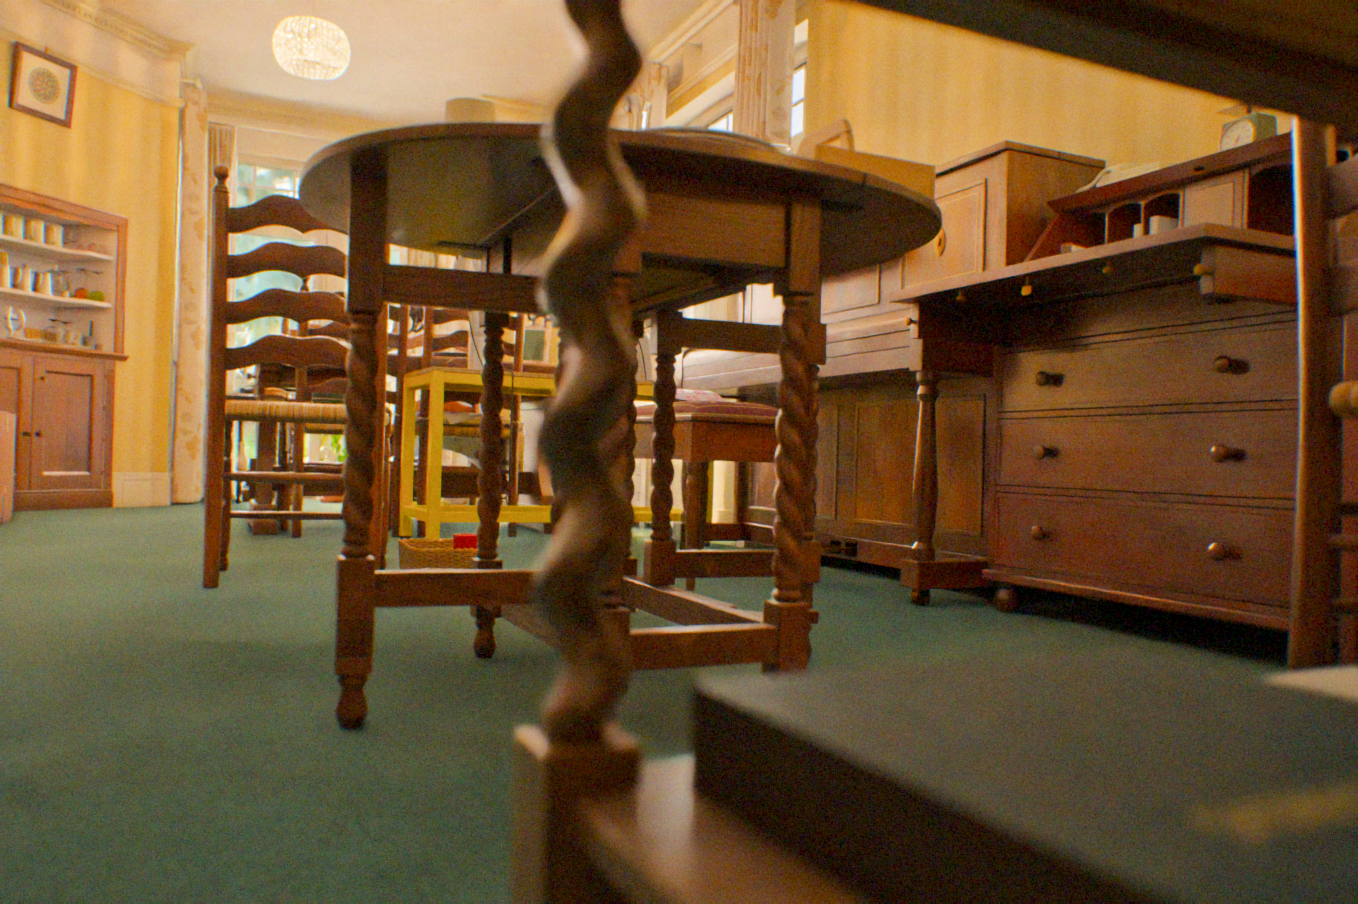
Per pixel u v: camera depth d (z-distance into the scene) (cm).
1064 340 232.0
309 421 265.1
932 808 29.4
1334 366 118.1
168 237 580.5
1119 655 52.1
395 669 163.4
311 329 399.2
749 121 432.9
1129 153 273.7
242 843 89.7
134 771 108.5
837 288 334.8
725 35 495.6
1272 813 28.3
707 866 34.7
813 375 178.2
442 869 85.5
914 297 232.0
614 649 43.5
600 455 43.6
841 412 334.1
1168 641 212.6
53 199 515.0
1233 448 192.8
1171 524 204.8
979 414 273.9
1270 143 206.5
